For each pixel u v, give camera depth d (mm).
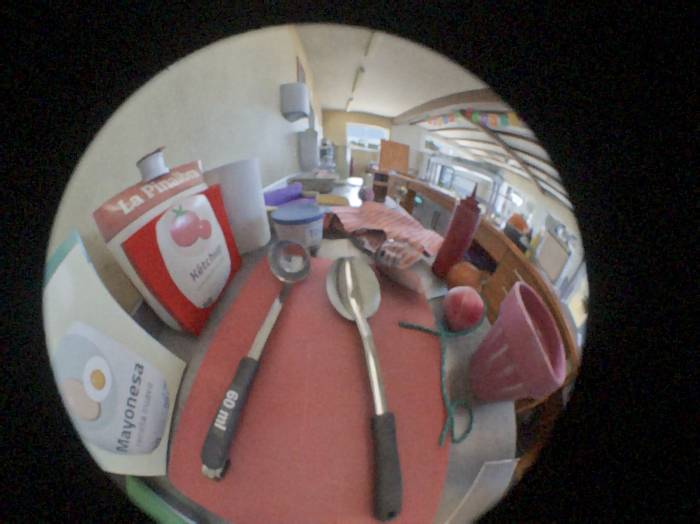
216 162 287
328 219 408
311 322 197
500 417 78
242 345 175
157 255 115
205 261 188
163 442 79
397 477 65
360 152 3982
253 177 244
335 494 69
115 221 59
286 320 199
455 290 174
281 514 51
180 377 147
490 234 658
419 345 167
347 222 384
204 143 213
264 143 508
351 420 121
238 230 294
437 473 62
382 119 2838
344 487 74
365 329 169
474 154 2397
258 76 194
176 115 87
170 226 122
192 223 152
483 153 1849
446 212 1180
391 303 213
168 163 150
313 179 656
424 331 179
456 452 77
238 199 250
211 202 182
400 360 157
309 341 179
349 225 382
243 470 82
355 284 227
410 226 426
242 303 220
